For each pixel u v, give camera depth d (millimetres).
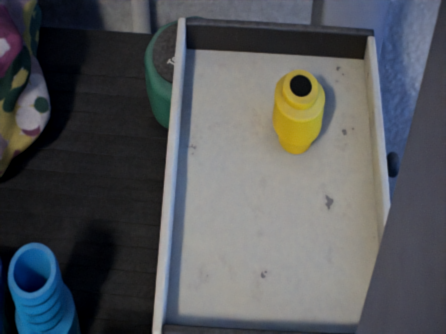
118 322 500
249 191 427
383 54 673
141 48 618
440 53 168
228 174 433
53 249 527
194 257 407
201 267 404
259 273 402
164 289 378
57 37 624
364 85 466
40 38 624
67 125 579
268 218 419
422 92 185
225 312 391
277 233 414
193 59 475
